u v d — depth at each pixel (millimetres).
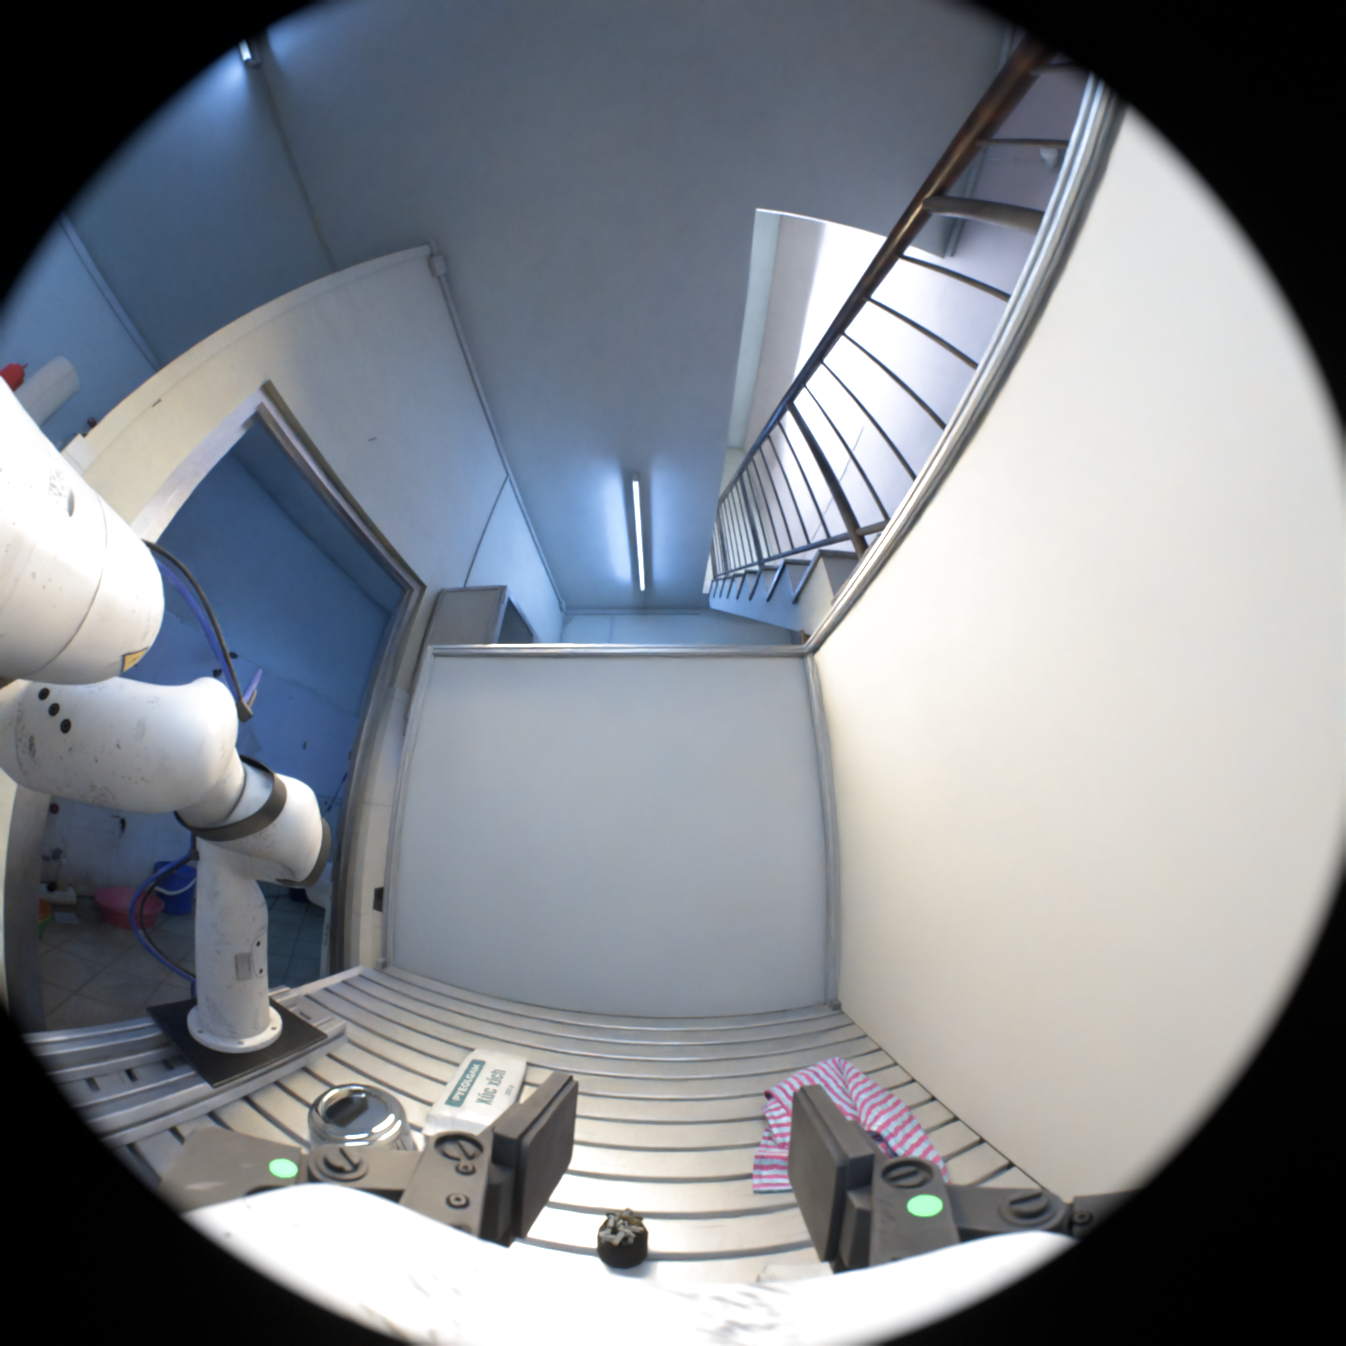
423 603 1330
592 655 810
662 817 652
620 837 637
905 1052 234
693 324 1282
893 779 440
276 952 1049
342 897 773
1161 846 72
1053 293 97
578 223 842
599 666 801
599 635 3548
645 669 793
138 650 70
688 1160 149
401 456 1068
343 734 2955
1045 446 171
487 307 1149
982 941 208
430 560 1354
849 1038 328
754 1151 152
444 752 722
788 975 491
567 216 809
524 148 515
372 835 929
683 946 536
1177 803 69
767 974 497
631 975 513
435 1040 308
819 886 567
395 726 1128
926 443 1277
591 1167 138
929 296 907
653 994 493
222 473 1424
